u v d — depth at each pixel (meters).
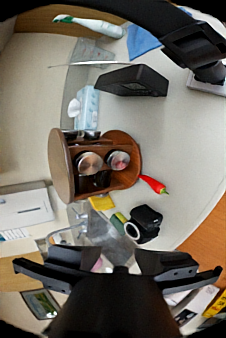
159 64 0.185
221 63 0.062
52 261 0.069
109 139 0.376
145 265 0.088
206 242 0.885
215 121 0.155
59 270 0.062
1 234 0.539
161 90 0.190
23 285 0.428
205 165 0.191
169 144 0.244
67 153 0.200
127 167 0.337
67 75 0.397
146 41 0.160
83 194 0.291
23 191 0.471
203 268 0.837
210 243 0.845
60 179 0.260
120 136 0.334
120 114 0.340
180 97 0.190
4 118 0.362
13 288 0.373
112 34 0.185
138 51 0.198
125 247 0.786
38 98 0.406
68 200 0.241
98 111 0.427
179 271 0.053
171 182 0.258
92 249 0.099
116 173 0.382
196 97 0.165
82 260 0.076
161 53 0.162
